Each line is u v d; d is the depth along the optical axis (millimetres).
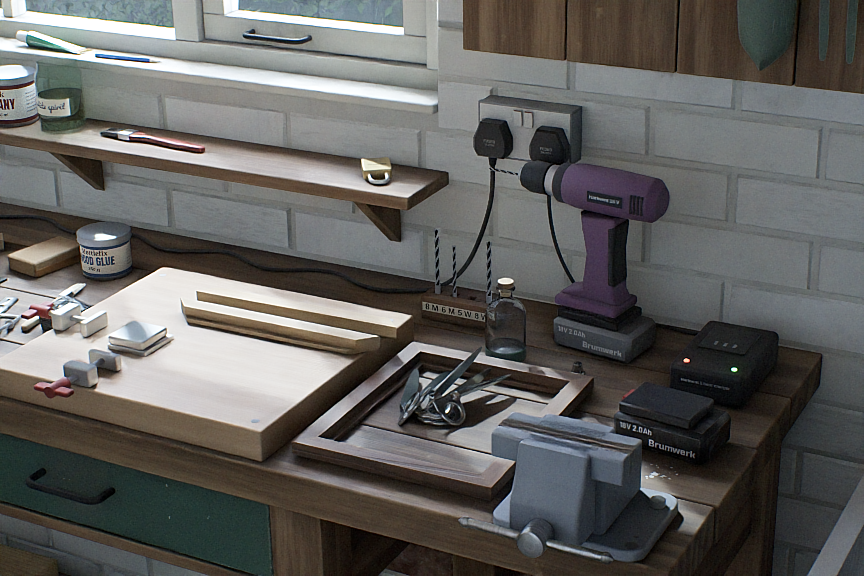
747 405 1918
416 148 2242
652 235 2114
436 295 2163
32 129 2449
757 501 2076
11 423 1971
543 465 1567
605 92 2074
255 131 2365
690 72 1988
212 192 2451
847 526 1781
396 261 2326
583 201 1996
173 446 1852
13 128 2456
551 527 1561
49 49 2521
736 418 1887
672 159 2069
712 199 2056
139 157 2323
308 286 2290
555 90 2114
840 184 1974
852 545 1746
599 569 1624
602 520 1617
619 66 2031
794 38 1911
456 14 2138
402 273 2335
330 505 1768
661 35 1989
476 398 1948
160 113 2441
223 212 2447
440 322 2163
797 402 1967
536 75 2114
